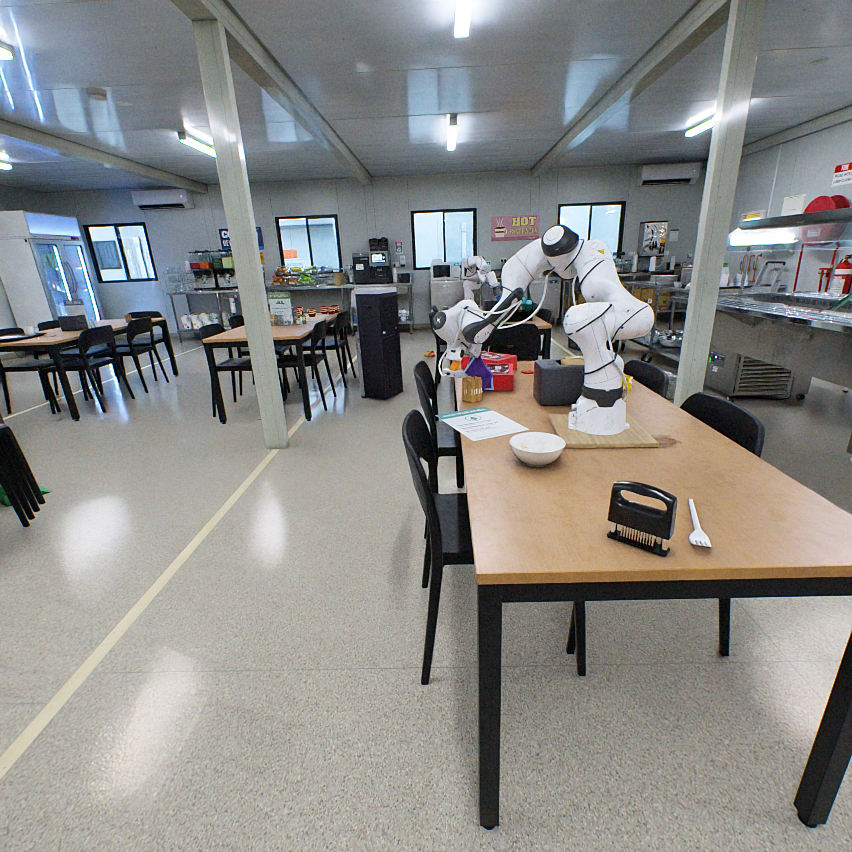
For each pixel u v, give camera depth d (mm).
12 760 1304
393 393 4620
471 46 3344
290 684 1507
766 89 4536
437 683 1488
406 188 8337
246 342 3805
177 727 1381
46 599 1950
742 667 1499
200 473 3091
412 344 7494
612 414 1411
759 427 1329
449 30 3095
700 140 6569
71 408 4253
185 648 1668
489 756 1011
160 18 2799
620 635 1644
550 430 1518
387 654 1606
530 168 8145
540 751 1271
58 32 2909
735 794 1152
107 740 1351
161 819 1151
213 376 3899
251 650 1647
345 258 8759
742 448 1322
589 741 1292
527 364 2450
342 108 4566
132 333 5022
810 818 1063
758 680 1452
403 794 1183
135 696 1487
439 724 1357
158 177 6931
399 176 8271
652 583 857
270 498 2719
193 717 1409
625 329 1329
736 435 1466
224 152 2788
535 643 1625
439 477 2891
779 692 1410
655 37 3326
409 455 1290
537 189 8305
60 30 2886
